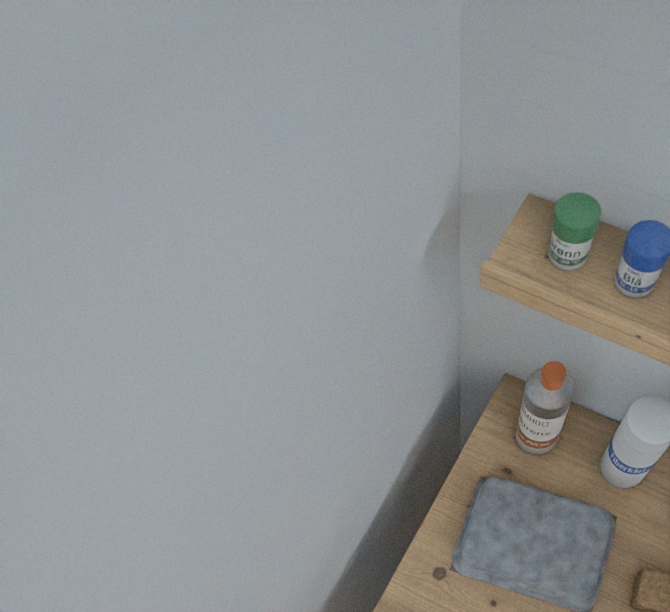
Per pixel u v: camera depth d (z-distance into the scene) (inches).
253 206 13.08
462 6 17.17
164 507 14.98
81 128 8.94
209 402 14.76
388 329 22.96
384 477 31.20
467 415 40.60
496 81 18.69
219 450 16.09
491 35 17.51
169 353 12.73
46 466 11.11
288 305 16.02
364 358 22.12
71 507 12.13
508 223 23.65
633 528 30.69
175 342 12.75
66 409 10.95
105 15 8.54
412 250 21.74
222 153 11.62
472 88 19.27
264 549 21.55
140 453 13.29
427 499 43.51
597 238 21.16
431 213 21.82
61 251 9.51
